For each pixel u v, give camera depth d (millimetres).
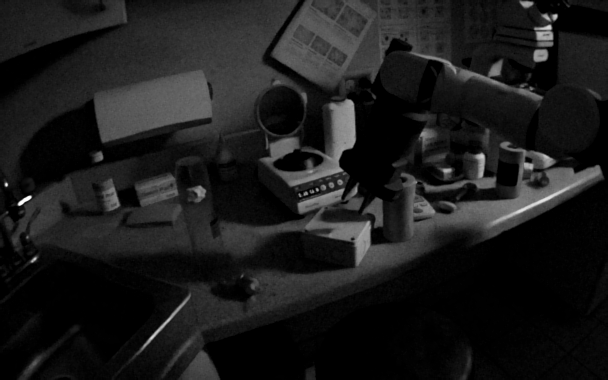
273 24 1115
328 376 853
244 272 742
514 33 963
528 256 1772
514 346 1547
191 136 1136
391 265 735
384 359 874
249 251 804
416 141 643
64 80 929
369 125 640
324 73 1211
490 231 824
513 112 465
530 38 922
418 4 1272
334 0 1138
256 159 1220
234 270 750
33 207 887
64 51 901
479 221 830
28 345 697
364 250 759
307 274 725
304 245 758
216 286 709
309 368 1593
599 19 1738
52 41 626
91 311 833
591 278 1414
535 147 459
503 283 1935
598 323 1524
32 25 593
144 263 783
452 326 946
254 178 1118
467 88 515
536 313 1701
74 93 954
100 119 873
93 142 1023
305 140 1264
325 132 1038
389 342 921
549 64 1647
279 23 1121
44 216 924
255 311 649
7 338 639
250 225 894
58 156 990
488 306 1804
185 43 1036
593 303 1441
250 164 1210
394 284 1701
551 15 886
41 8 589
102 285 759
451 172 1005
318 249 748
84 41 917
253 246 819
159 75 1038
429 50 1354
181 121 956
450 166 1022
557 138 400
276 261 767
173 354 562
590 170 993
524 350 1513
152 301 693
